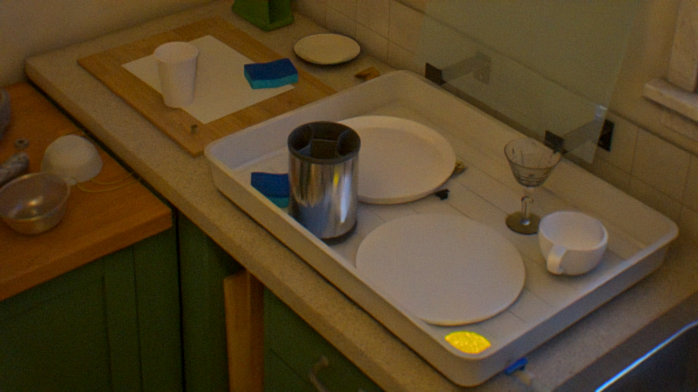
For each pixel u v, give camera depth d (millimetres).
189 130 2190
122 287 2083
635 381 1681
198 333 2182
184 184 2048
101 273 2038
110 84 2339
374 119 2179
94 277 2030
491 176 2054
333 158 1837
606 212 1931
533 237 1897
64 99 2330
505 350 1596
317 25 2639
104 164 2186
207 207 1987
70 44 2518
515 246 1871
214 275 2094
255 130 2054
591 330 1734
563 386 1624
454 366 1576
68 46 2508
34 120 2321
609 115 2012
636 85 1958
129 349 2150
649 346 1704
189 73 2231
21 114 2340
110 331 2102
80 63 2422
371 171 2041
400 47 2426
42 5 2436
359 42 2536
